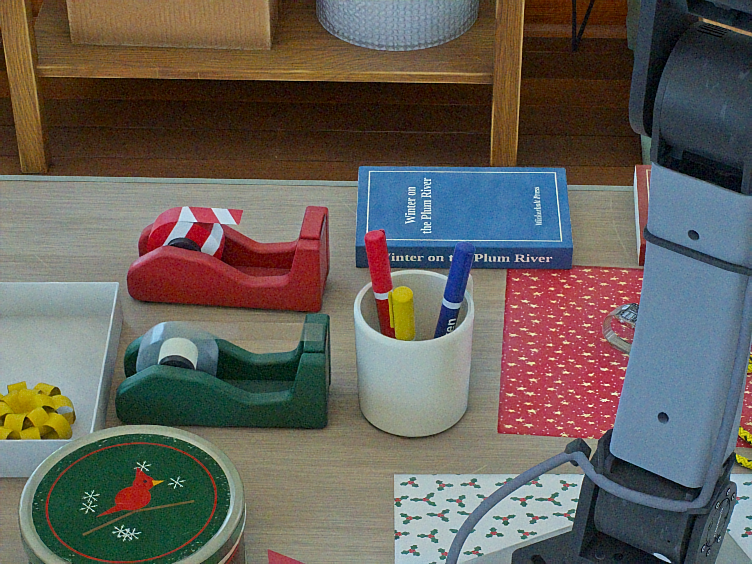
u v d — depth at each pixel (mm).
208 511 1202
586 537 1132
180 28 2828
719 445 1041
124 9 2815
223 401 1339
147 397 1340
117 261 1513
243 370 1378
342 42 2858
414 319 1284
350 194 1582
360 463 1329
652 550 1101
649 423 1069
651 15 938
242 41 2834
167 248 1440
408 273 1351
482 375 1402
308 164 2919
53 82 3108
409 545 1267
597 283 1486
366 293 1338
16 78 2800
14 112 2837
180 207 1452
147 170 2909
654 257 1024
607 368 1407
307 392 1331
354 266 1506
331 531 1278
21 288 1437
